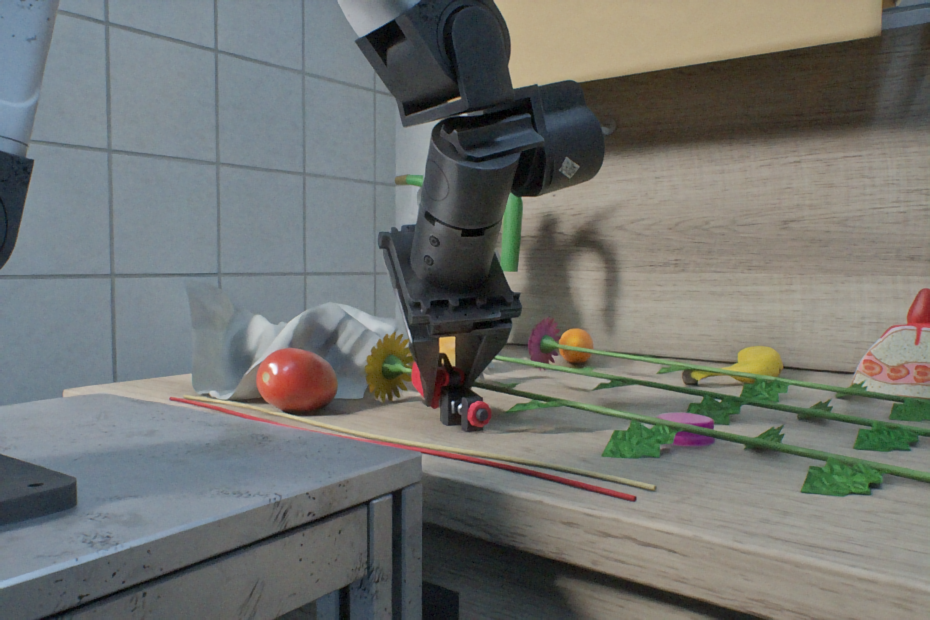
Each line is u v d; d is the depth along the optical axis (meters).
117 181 0.944
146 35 0.965
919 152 0.807
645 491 0.414
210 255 1.051
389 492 0.386
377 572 0.380
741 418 0.611
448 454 0.481
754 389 0.693
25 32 0.341
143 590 0.279
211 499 0.322
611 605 0.403
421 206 0.510
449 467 0.460
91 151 0.918
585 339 0.889
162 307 0.999
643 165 0.996
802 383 0.699
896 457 0.491
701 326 0.959
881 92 0.826
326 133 1.202
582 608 0.414
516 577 0.440
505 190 0.488
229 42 1.058
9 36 0.337
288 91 1.141
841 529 0.357
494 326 0.543
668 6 0.793
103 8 0.921
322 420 0.592
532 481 0.432
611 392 0.729
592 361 0.956
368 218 1.281
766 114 0.899
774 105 0.893
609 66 0.837
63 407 0.519
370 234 1.287
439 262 0.519
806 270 0.881
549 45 0.881
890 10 0.860
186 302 1.025
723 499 0.401
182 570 0.294
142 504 0.315
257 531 0.318
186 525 0.292
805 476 0.446
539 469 0.457
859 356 0.851
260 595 0.323
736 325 0.932
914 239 0.813
